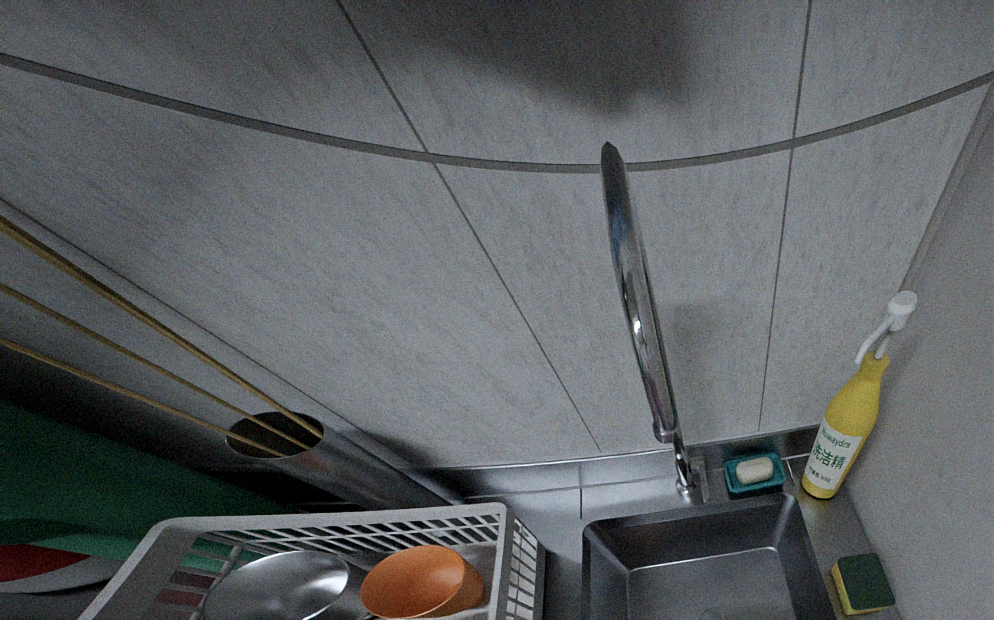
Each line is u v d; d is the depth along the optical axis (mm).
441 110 208
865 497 425
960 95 236
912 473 332
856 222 265
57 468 302
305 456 304
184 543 323
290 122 213
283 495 423
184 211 241
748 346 321
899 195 261
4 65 213
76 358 310
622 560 557
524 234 241
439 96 205
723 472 460
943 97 234
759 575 595
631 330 157
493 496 446
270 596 343
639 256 151
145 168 230
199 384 321
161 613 380
